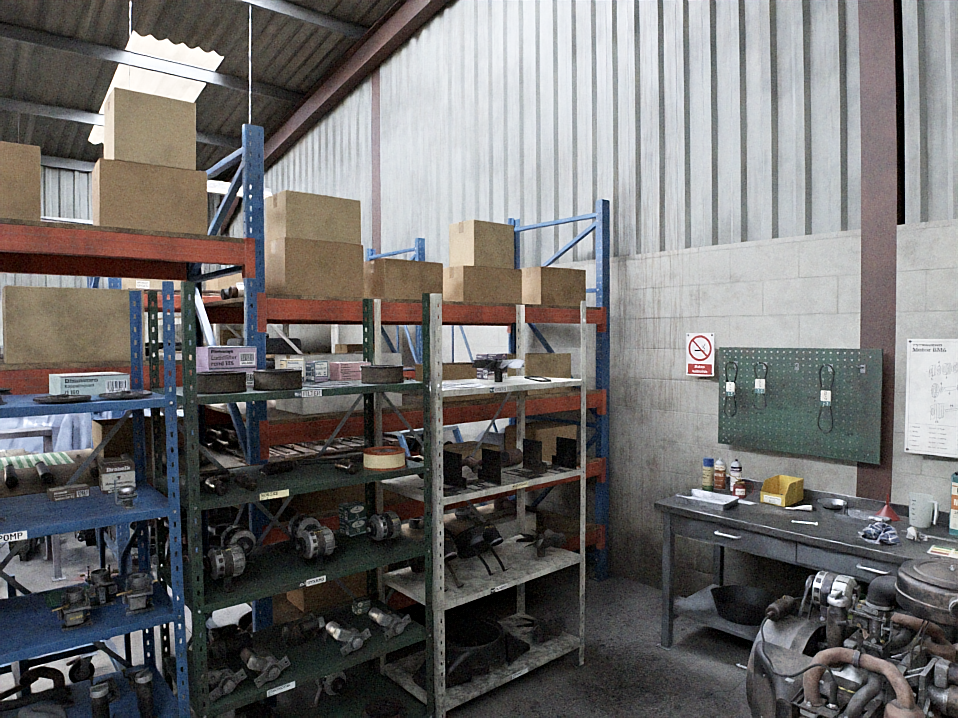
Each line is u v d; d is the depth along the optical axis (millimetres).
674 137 4309
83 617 1904
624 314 4645
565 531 4491
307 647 2600
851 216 3468
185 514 5545
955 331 3082
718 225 4087
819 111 3574
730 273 4005
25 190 2328
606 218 4566
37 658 3075
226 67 7626
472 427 6017
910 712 1416
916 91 3167
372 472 2585
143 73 7506
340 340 7947
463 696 2897
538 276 4230
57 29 6525
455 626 3257
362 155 7417
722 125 4037
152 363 2449
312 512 3193
